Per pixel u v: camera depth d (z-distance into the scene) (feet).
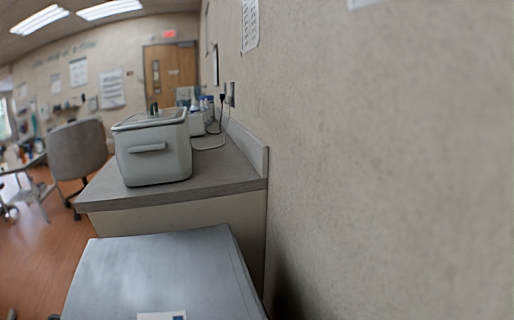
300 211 1.350
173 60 11.206
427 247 0.448
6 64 5.089
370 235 0.723
